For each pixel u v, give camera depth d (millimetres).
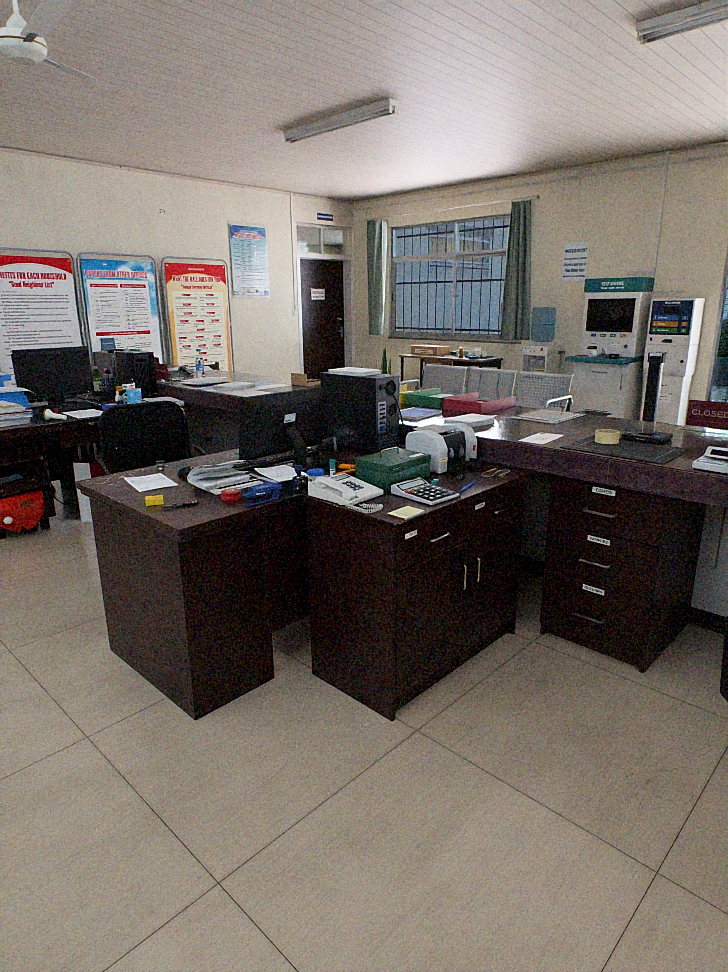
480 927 1450
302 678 2420
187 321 7274
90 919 1476
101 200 6476
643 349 6527
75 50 3596
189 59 3739
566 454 2407
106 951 1403
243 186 7643
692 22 3122
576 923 1458
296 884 1561
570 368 7214
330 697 2302
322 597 2297
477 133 5419
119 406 3298
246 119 4960
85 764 1975
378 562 2044
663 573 2379
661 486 2180
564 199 6859
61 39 3446
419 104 4617
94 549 3715
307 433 2697
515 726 2137
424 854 1643
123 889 1551
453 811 1782
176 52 3634
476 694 2313
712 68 3944
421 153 6128
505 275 7391
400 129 5277
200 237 7362
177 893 1540
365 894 1533
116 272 6569
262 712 2220
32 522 3887
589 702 2263
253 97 4434
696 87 4293
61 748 2047
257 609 2291
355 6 3088
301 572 2421
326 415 3010
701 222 5988
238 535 2162
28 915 1487
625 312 6345
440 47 3590
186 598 2054
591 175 6592
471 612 2419
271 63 3811
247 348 8139
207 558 2085
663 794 1838
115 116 4857
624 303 6334
